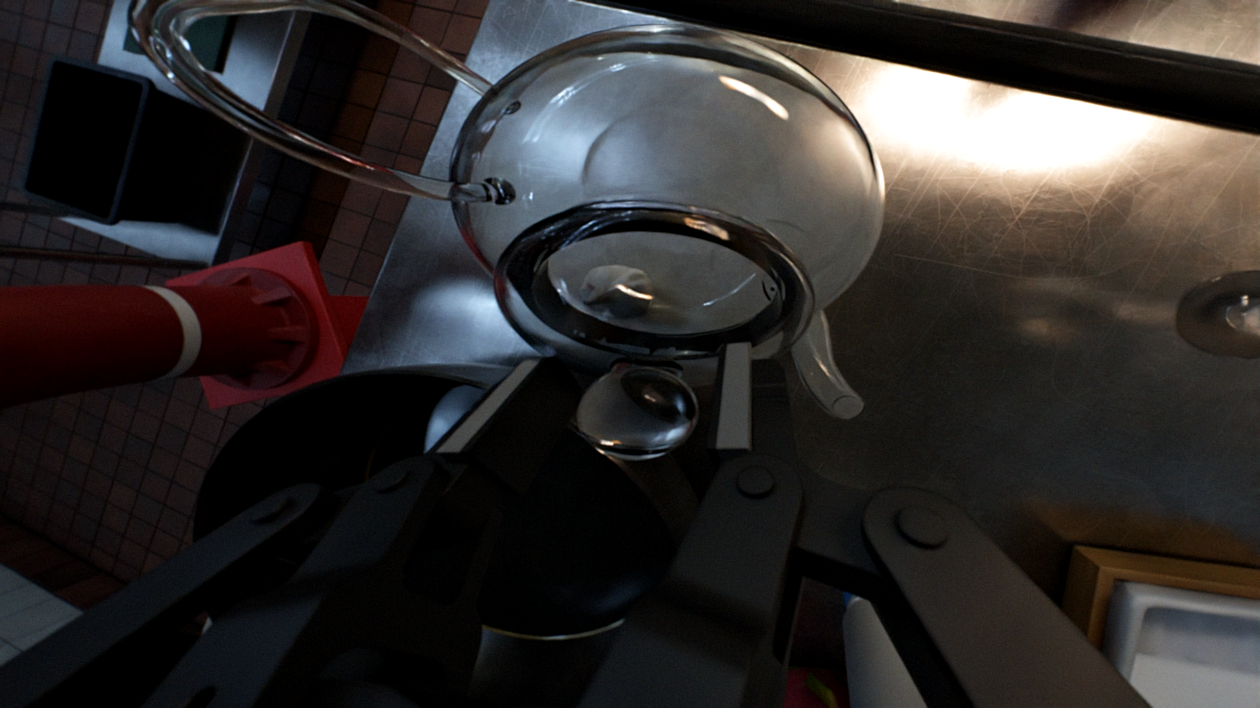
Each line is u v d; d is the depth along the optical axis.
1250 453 0.214
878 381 0.246
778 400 0.071
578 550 0.287
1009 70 0.241
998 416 0.235
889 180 0.238
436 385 0.290
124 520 1.709
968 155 0.229
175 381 1.603
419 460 0.067
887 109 0.235
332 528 0.056
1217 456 0.217
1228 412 0.215
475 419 0.076
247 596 0.257
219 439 1.582
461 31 1.270
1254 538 0.216
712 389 0.266
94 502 1.736
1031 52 0.223
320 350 0.476
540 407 0.089
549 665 0.280
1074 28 0.207
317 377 0.480
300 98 1.399
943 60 0.249
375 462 0.315
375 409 0.291
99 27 1.549
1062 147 0.220
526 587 0.297
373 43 1.331
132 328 0.359
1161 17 0.200
